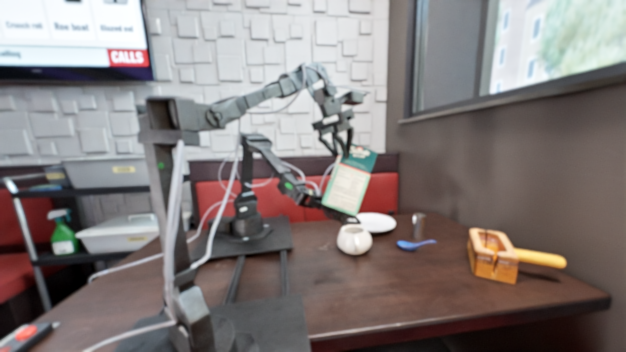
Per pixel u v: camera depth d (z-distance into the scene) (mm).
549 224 699
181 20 1500
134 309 562
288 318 486
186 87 1595
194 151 1673
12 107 1464
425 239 909
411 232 982
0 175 1404
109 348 454
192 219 1763
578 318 639
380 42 1718
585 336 625
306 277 675
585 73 629
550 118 681
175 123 254
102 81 1431
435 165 1233
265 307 520
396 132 1659
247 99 350
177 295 294
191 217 1759
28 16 1312
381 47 1726
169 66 1546
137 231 1269
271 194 1521
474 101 1006
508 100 786
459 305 544
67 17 1338
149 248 900
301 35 1618
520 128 771
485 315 518
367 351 1199
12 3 1292
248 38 1591
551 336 709
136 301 591
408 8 1427
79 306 579
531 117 734
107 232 1267
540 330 741
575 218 634
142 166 1221
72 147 1560
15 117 1483
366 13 1667
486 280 636
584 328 626
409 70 1500
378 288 615
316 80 478
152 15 1490
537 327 749
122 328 504
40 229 1457
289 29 1609
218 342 341
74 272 1565
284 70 1655
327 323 501
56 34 1346
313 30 1639
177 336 317
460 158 1049
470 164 993
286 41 1620
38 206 1432
